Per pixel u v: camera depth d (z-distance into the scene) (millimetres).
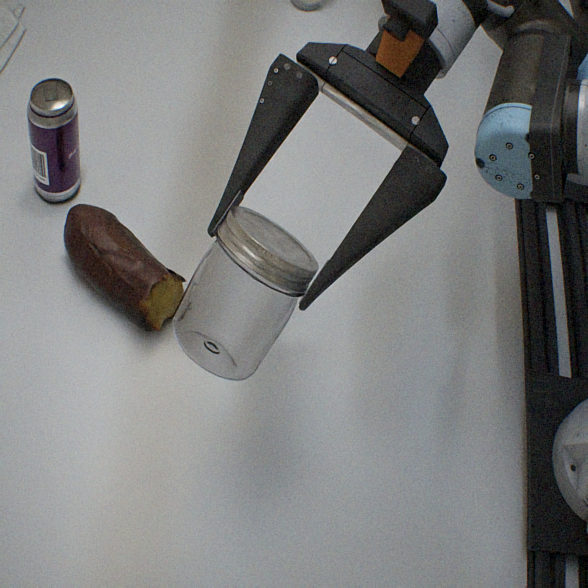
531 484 705
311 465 715
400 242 869
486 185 943
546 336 811
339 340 790
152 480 679
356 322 804
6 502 639
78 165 786
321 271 518
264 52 989
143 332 752
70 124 724
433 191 515
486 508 724
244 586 646
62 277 765
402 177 516
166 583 634
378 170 919
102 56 934
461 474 738
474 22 536
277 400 743
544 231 882
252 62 975
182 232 820
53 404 695
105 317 752
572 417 718
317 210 869
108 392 713
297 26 1029
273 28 1018
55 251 778
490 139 490
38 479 656
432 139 517
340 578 665
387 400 765
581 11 865
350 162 916
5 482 648
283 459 713
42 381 704
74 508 650
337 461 722
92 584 620
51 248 779
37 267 765
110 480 670
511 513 726
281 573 658
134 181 842
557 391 764
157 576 635
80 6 977
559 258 907
